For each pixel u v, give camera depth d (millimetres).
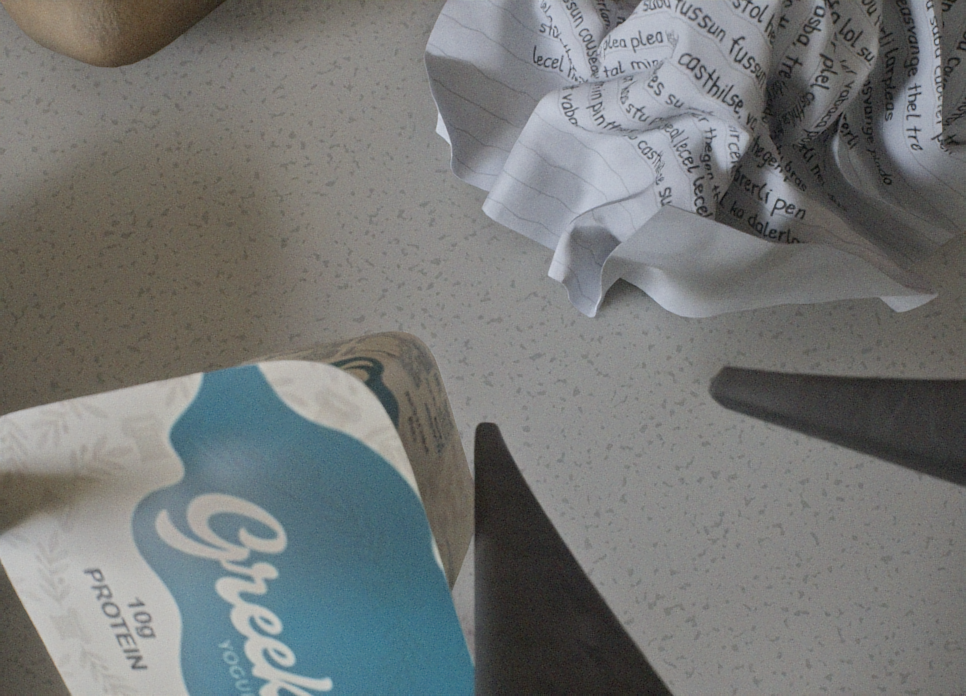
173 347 185
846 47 162
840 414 71
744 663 178
